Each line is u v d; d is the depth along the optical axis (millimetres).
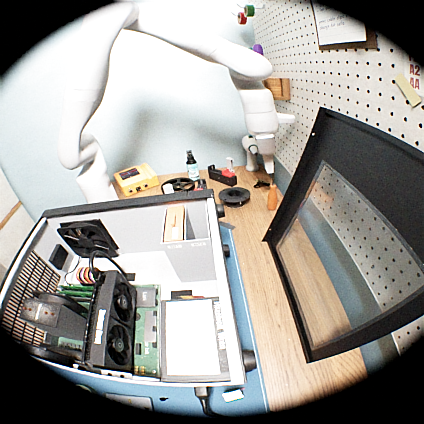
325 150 364
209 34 303
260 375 268
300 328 346
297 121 505
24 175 909
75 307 300
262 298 429
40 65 556
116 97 742
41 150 838
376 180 245
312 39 283
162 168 986
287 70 453
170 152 938
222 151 956
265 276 479
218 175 840
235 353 184
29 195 996
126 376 180
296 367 272
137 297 408
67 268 494
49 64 567
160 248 539
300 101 452
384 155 229
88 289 412
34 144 810
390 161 220
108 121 808
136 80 706
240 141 929
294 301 396
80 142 483
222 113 839
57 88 658
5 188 869
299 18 273
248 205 719
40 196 1011
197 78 729
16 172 888
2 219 822
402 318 153
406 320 146
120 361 245
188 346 207
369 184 258
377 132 232
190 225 472
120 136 861
